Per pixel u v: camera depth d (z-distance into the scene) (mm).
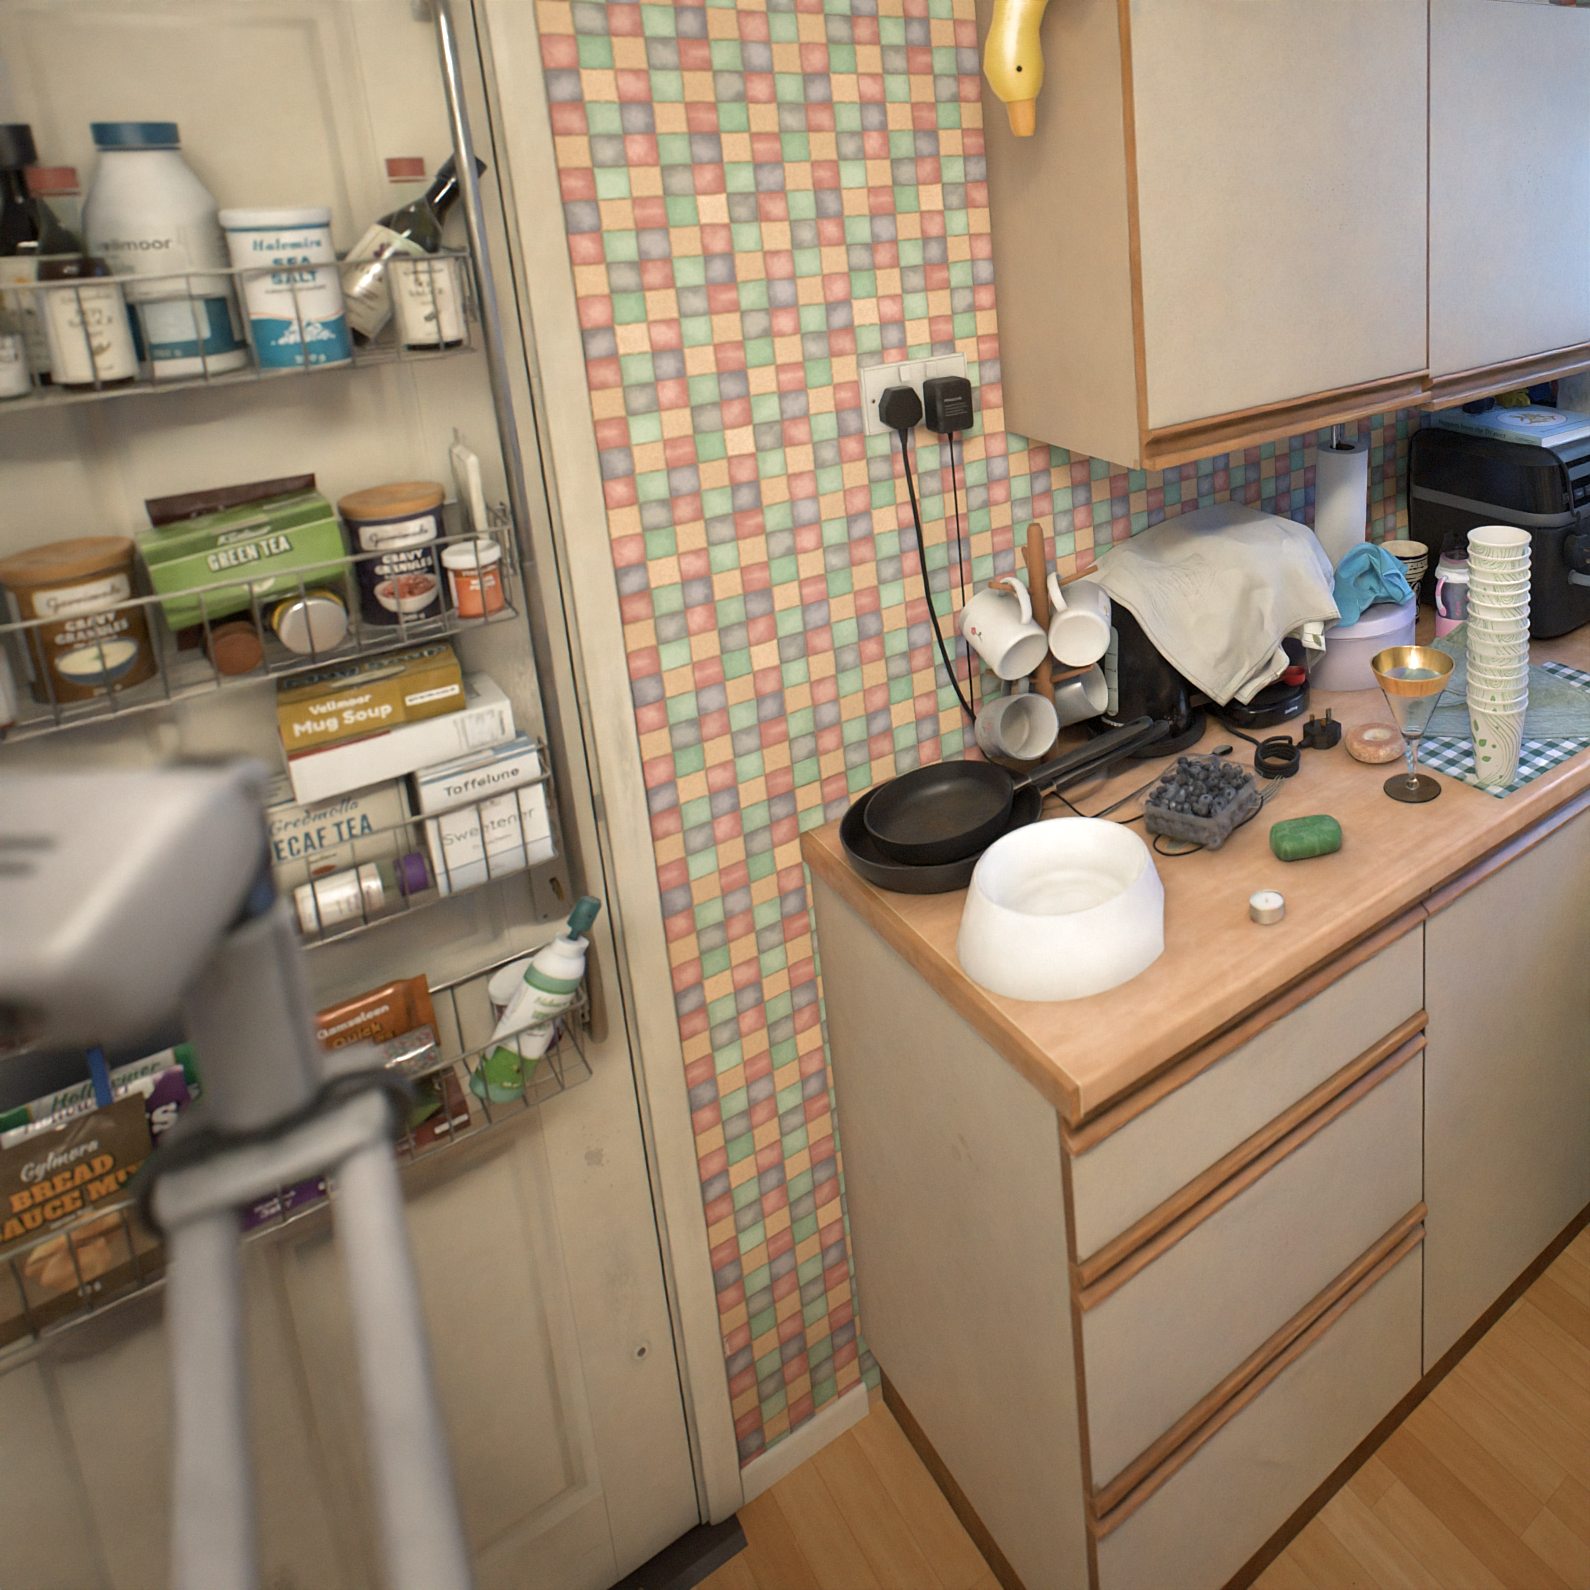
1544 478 2007
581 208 1297
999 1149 1278
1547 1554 1549
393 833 1180
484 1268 1380
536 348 1280
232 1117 433
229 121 1102
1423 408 1796
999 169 1585
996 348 1656
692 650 1438
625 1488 1523
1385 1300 1559
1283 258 1551
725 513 1442
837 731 1576
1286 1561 1550
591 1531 1502
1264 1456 1433
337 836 1149
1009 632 1550
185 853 368
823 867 1514
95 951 342
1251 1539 1438
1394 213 1680
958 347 1618
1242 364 1528
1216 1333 1344
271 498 1116
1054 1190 1198
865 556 1569
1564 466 2012
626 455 1360
